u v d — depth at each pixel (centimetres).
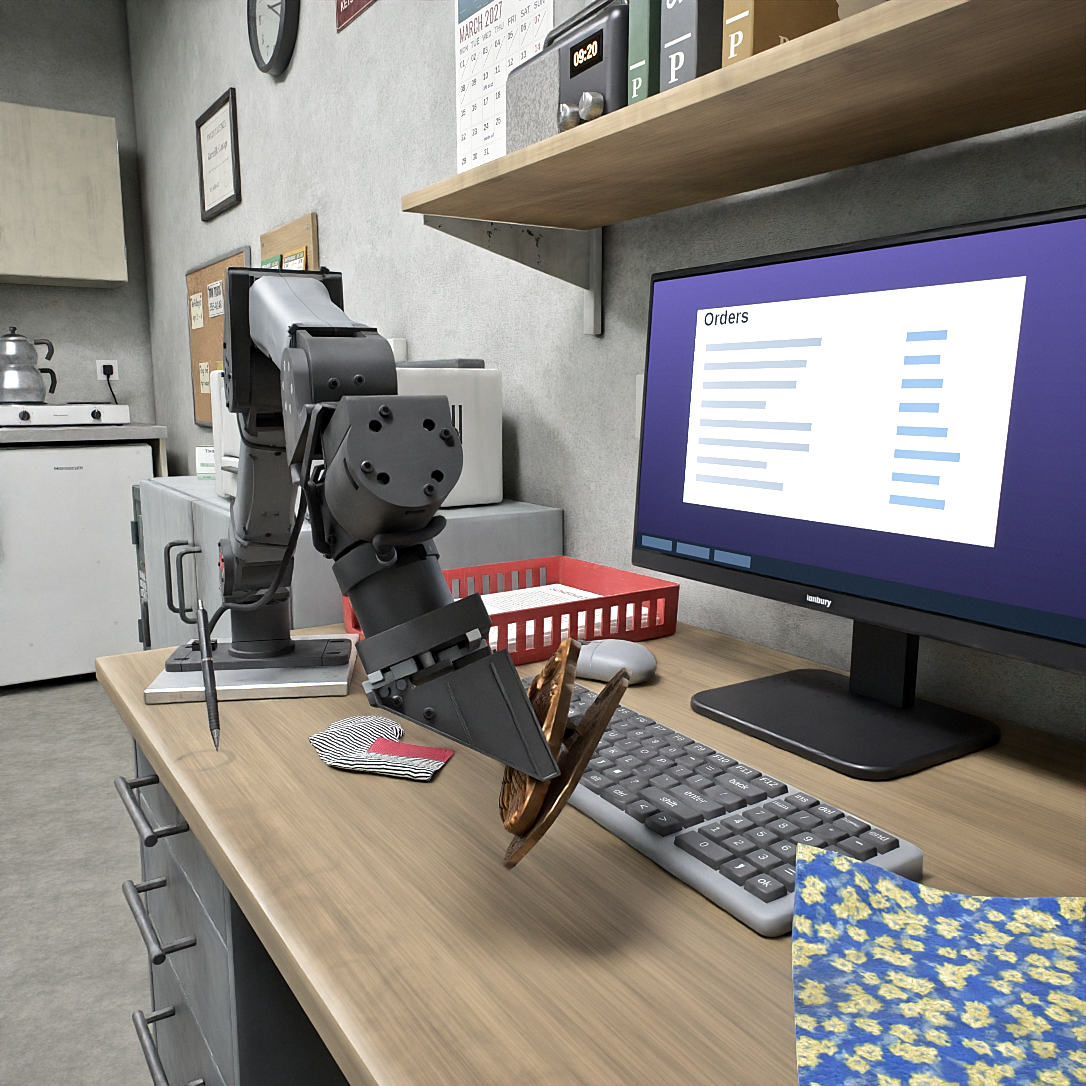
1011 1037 44.9
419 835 66.0
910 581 76.4
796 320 85.7
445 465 48.8
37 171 338.1
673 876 60.4
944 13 56.7
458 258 169.0
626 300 130.6
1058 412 66.3
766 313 88.7
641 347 128.8
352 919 55.6
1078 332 65.0
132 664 107.2
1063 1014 46.6
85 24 366.2
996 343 70.0
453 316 172.5
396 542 49.4
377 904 57.2
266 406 77.2
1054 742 83.0
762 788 68.2
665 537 101.4
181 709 92.1
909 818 68.5
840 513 82.1
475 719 50.6
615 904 57.1
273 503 90.4
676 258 121.4
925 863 62.0
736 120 79.0
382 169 191.9
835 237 100.5
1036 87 70.9
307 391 54.8
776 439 88.0
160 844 102.9
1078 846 64.3
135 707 92.8
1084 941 52.6
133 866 212.2
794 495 86.3
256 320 72.1
